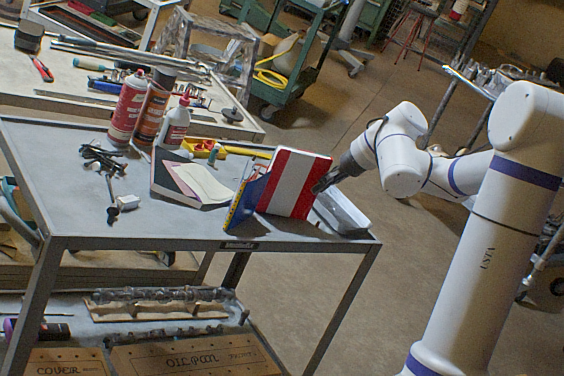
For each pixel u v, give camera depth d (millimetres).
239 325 2744
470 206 4614
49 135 2100
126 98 2144
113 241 1789
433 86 8111
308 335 3313
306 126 5551
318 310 3514
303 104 5950
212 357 2463
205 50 5037
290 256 3841
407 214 4879
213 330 2650
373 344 3449
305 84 5616
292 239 2100
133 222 1886
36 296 1763
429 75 8480
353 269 3978
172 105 2616
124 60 2771
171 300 2629
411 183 1913
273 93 5164
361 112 6351
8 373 1854
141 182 2073
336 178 2139
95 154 2032
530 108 1356
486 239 1416
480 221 1430
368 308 3701
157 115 2211
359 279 2341
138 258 2859
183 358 2405
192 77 2869
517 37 11757
